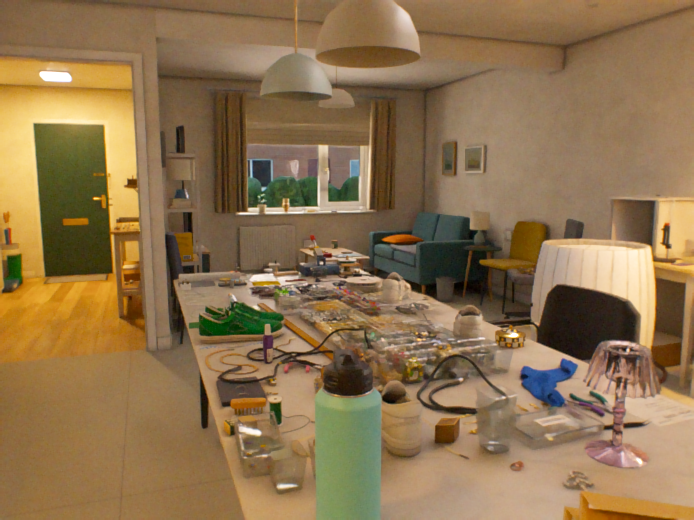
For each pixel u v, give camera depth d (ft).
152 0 12.356
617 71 14.865
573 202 16.665
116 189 24.859
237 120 21.680
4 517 6.959
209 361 5.149
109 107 24.317
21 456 8.517
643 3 12.573
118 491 7.564
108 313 17.764
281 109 22.747
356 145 24.099
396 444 3.366
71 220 24.405
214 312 6.023
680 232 12.455
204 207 22.412
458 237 20.766
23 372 12.271
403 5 12.780
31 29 12.083
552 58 16.565
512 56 16.108
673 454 3.375
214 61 18.768
